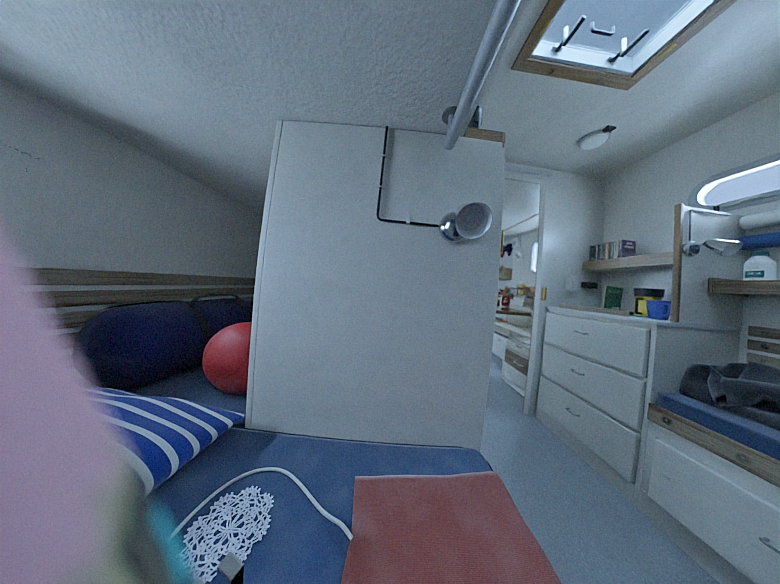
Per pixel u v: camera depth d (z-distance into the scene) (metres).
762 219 0.698
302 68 0.317
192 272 0.798
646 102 0.831
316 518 0.257
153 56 0.303
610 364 0.898
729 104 0.783
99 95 0.381
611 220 1.344
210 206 0.850
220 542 0.217
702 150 0.911
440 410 0.425
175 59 0.307
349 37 0.269
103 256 0.522
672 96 0.789
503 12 0.182
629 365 0.820
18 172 0.376
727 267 0.764
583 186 1.401
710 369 0.668
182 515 0.238
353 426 0.420
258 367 0.417
